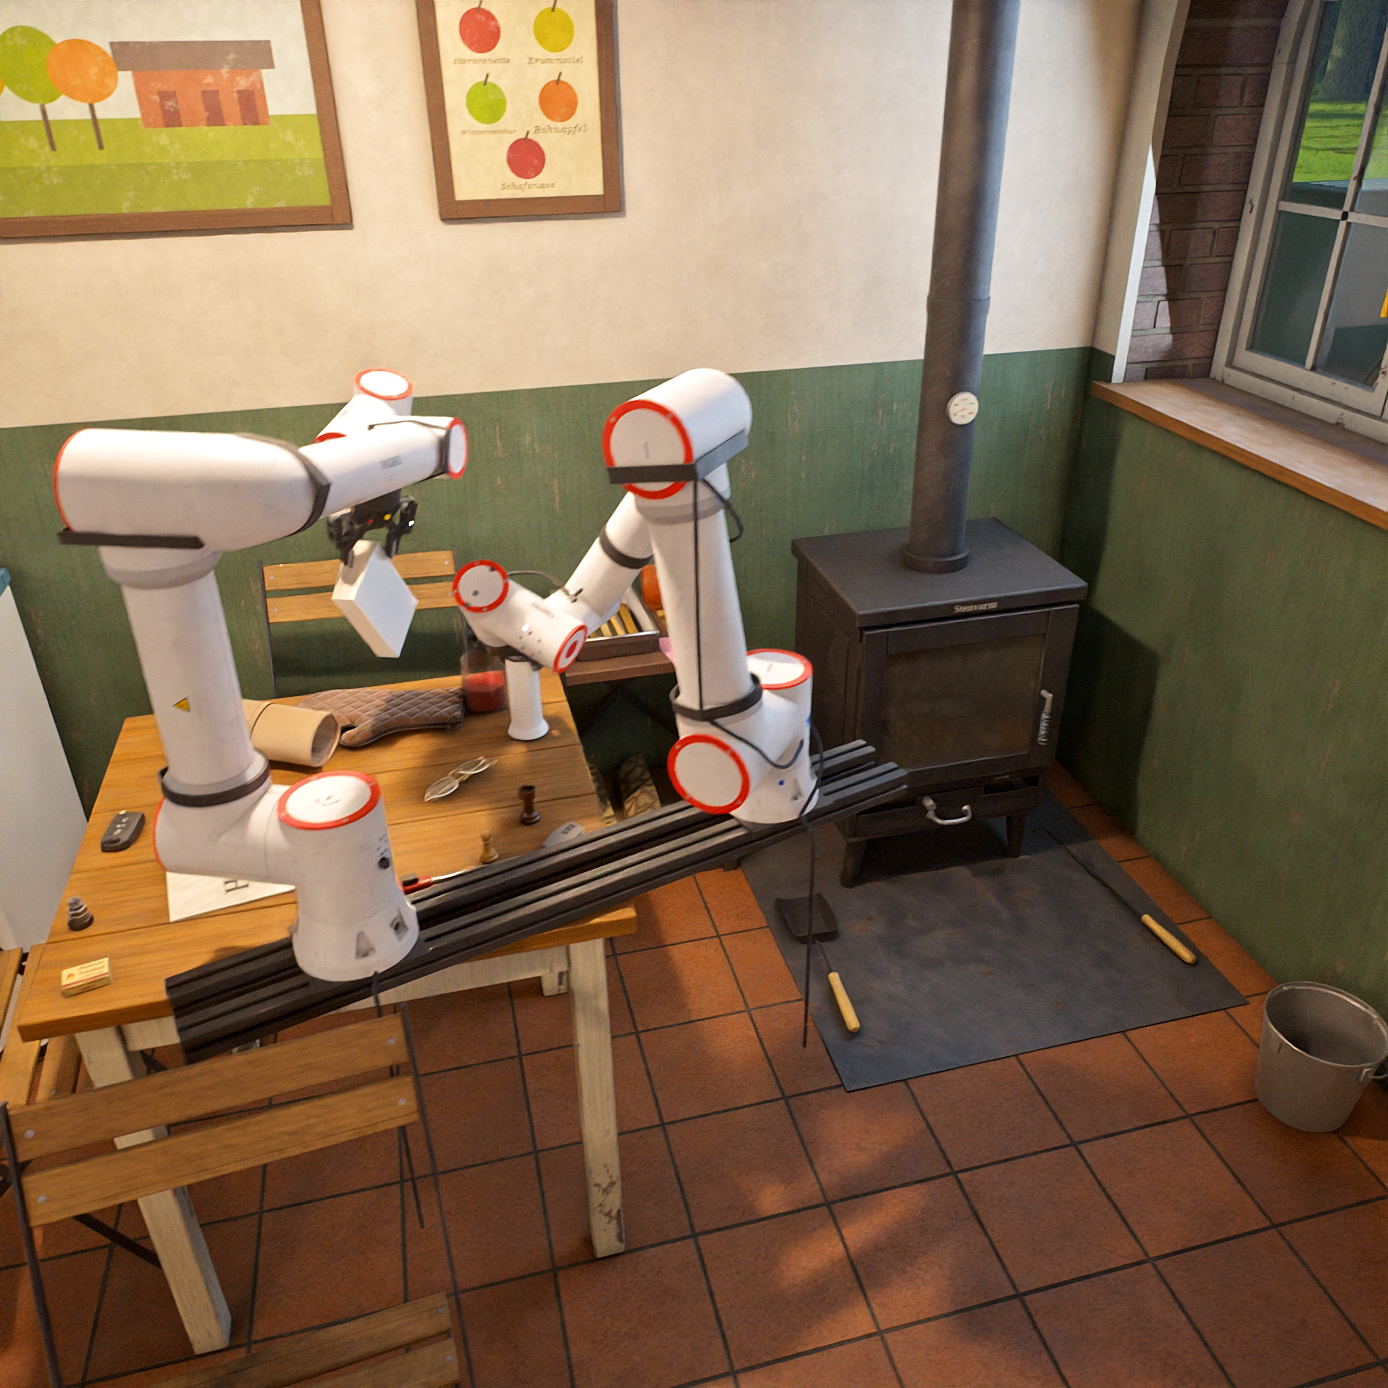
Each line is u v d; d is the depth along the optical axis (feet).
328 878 4.315
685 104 7.662
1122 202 8.620
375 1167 6.820
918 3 7.734
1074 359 9.266
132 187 7.036
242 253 7.412
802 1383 5.685
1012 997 7.967
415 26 7.071
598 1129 5.807
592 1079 5.631
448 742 6.336
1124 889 8.977
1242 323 8.897
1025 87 8.171
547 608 5.254
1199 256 8.742
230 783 4.289
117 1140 5.065
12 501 7.753
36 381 7.457
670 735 9.978
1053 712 8.488
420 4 6.961
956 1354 5.803
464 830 5.614
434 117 7.260
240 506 3.693
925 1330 5.914
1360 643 6.943
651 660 8.231
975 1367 5.745
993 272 8.756
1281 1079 6.898
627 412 4.232
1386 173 57.314
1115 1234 6.381
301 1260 6.297
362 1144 6.965
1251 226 8.580
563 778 6.008
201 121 6.967
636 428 4.245
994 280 8.788
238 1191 6.686
